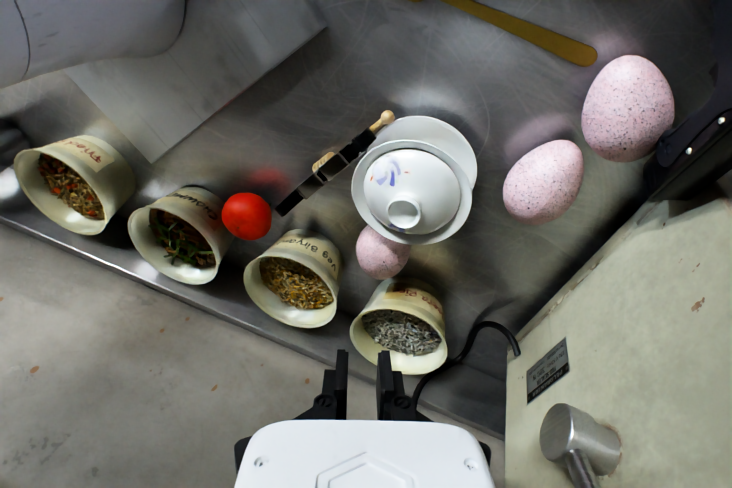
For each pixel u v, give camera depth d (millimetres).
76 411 420
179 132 454
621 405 289
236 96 409
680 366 255
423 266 496
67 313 486
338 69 378
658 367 271
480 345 554
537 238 430
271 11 349
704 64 303
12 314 467
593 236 411
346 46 364
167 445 422
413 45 348
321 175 400
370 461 162
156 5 343
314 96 401
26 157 482
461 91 361
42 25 267
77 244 538
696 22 289
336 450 166
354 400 515
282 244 480
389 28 345
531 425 387
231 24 365
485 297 499
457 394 548
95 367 454
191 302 533
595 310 365
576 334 378
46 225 544
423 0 326
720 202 278
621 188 374
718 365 231
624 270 349
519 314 501
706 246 274
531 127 363
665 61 308
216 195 517
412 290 488
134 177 535
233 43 375
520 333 492
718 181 294
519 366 460
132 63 417
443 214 356
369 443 170
